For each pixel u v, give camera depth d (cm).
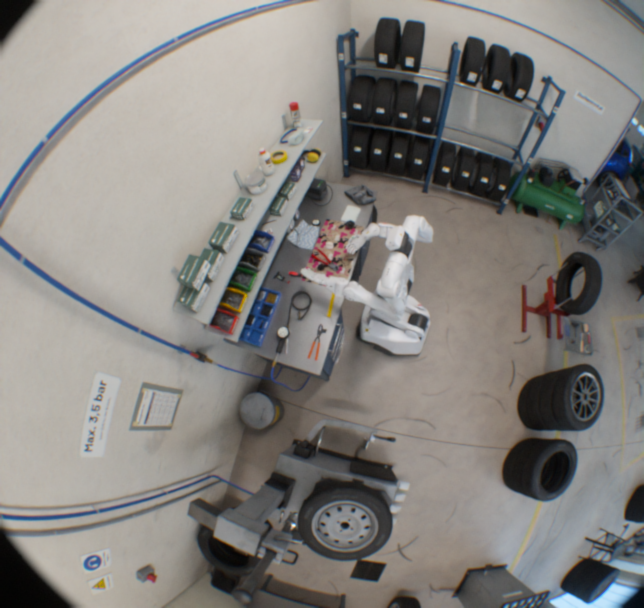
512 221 318.2
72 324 54.6
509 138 268.4
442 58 208.1
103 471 60.5
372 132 317.1
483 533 158.6
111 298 72.2
